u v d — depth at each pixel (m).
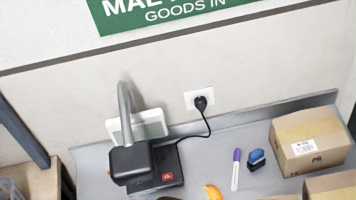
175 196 1.198
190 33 0.987
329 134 1.114
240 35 1.021
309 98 1.260
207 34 0.999
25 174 1.254
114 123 1.049
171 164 1.232
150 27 0.951
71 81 1.045
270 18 0.993
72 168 1.371
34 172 1.254
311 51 1.114
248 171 1.213
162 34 0.974
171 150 1.260
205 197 1.184
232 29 1.000
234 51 1.062
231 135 1.293
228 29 0.998
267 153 1.239
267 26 1.013
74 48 0.961
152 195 1.210
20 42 0.919
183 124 1.258
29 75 1.003
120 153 0.837
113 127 1.054
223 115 1.257
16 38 0.909
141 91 1.123
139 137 1.110
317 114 1.158
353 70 1.214
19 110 1.097
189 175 1.232
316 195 1.030
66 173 1.389
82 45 0.958
